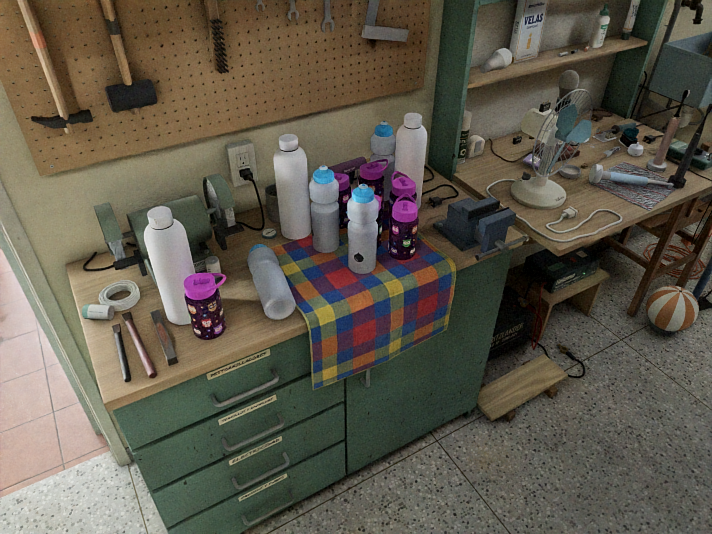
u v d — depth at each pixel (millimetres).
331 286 1346
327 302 1290
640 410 2123
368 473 1916
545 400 2157
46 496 1846
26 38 1104
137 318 1261
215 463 1412
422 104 1721
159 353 1180
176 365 1155
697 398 2168
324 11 1326
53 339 1702
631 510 1819
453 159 1742
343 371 1405
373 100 1618
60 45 1121
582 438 2027
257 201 1609
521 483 1890
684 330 2452
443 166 1799
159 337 1189
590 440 2021
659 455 1975
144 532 1756
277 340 1235
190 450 1327
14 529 1761
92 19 1124
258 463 1507
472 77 1657
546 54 1817
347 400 1557
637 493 1864
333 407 1546
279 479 1608
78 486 1874
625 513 1811
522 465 1942
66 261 1412
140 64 1218
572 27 1853
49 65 1083
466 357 1774
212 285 1138
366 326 1344
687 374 2260
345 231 1523
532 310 2227
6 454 1965
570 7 1797
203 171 1467
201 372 1169
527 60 1773
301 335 1298
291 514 1803
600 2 1854
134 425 1184
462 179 1744
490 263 1538
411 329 1452
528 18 1679
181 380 1152
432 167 1855
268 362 1292
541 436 2032
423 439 2020
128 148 1309
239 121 1415
